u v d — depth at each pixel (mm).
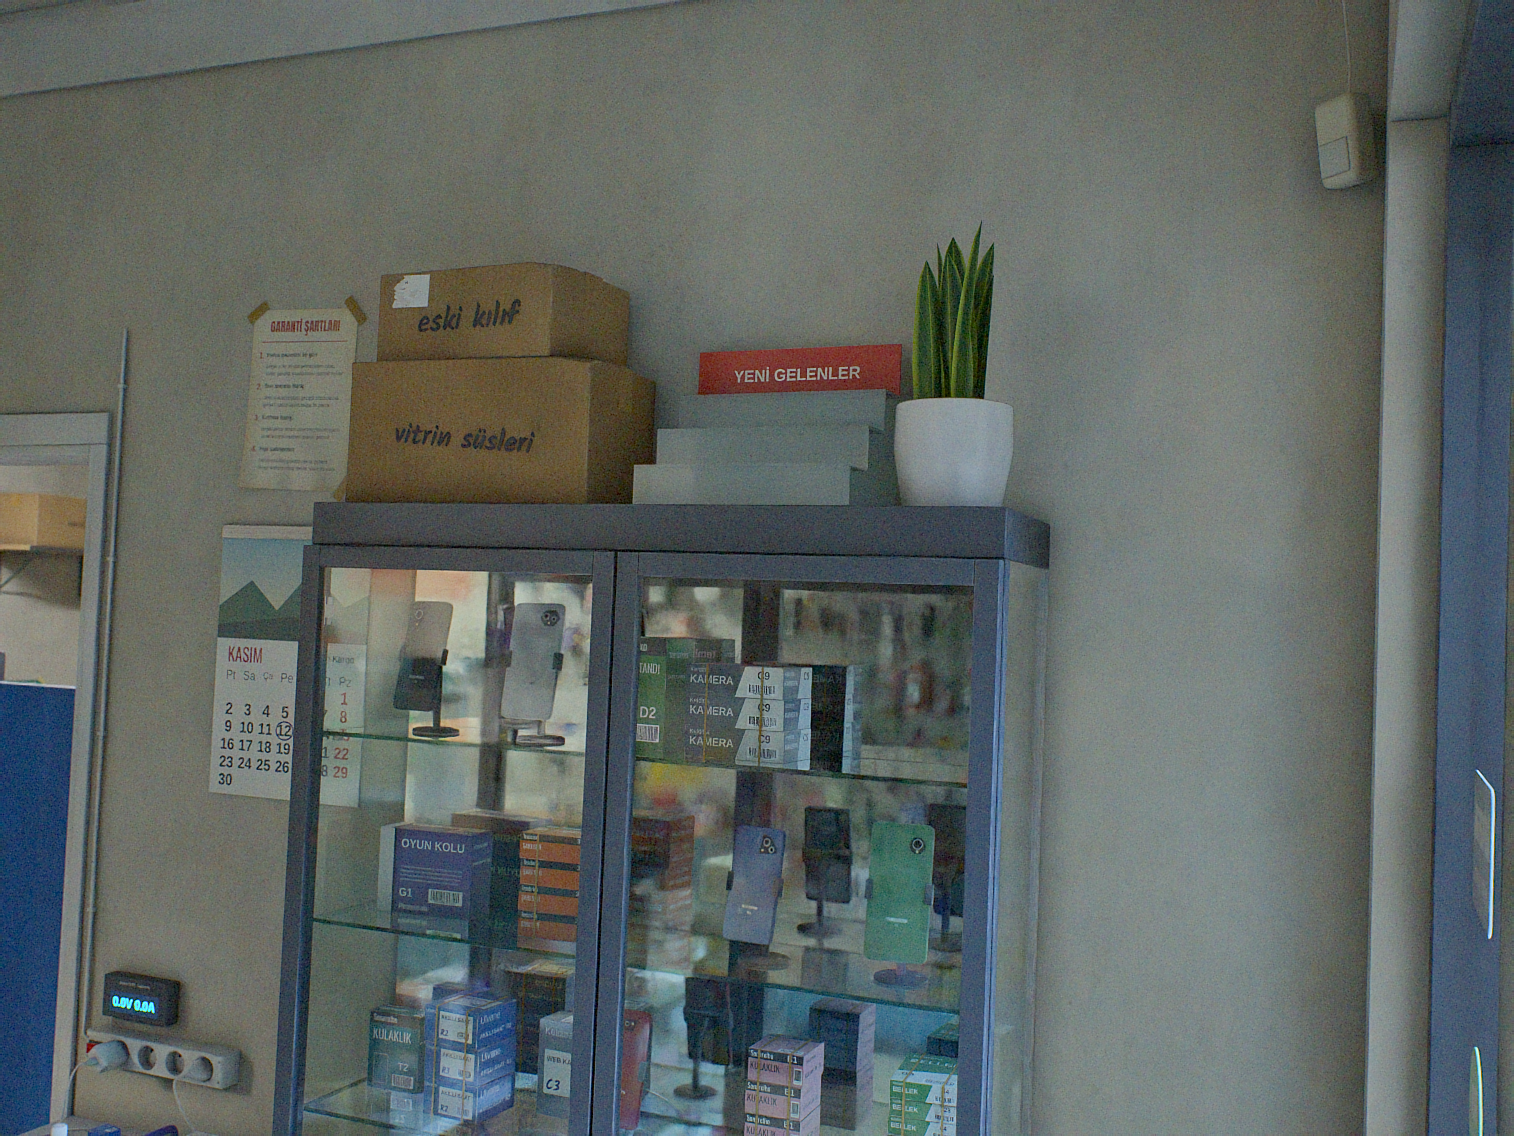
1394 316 1544
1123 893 1832
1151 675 1833
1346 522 1755
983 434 1744
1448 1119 1440
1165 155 1861
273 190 2417
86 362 2558
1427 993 1498
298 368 2376
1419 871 1507
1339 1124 1723
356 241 2346
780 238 2061
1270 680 1779
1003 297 1932
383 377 2026
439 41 2304
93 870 2476
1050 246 1912
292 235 2397
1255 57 1825
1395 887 1515
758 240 2073
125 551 2500
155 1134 2137
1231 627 1800
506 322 1964
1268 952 1763
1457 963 1444
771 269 2063
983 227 1948
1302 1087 1741
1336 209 1779
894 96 2006
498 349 1969
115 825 2475
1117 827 1839
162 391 2487
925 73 1991
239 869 2369
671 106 2139
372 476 2024
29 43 2596
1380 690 1530
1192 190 1846
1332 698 1751
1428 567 1519
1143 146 1872
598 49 2192
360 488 2029
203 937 2390
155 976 2425
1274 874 1765
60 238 2598
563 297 1957
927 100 1988
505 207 2240
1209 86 1844
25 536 6330
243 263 2433
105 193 2562
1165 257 1854
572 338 1978
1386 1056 1510
